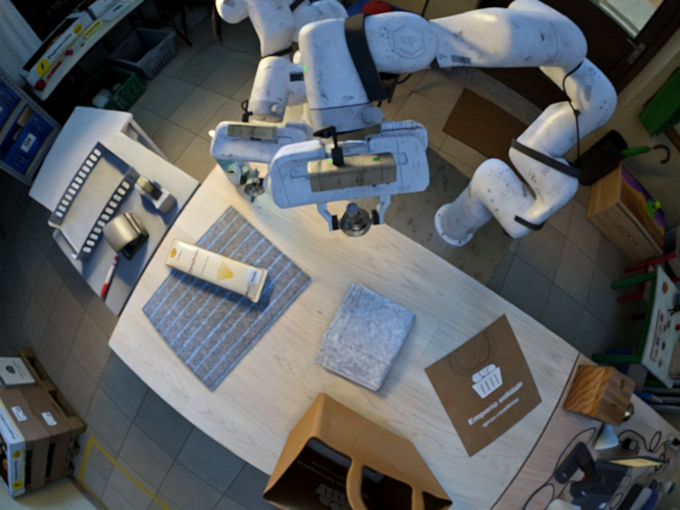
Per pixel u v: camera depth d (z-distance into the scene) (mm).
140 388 1339
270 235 746
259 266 724
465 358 674
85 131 1130
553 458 592
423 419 643
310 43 269
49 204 1037
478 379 661
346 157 312
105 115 1147
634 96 933
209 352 675
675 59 488
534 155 453
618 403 487
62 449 1007
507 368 664
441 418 643
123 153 835
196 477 1227
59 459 973
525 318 697
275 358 679
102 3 1052
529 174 481
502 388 653
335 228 412
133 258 752
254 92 526
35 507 564
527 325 692
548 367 663
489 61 303
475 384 658
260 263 726
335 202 765
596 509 493
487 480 592
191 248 704
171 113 1737
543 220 499
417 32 242
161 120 1725
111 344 675
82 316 1420
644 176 1276
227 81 1790
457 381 661
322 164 308
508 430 627
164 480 1207
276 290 711
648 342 916
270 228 750
